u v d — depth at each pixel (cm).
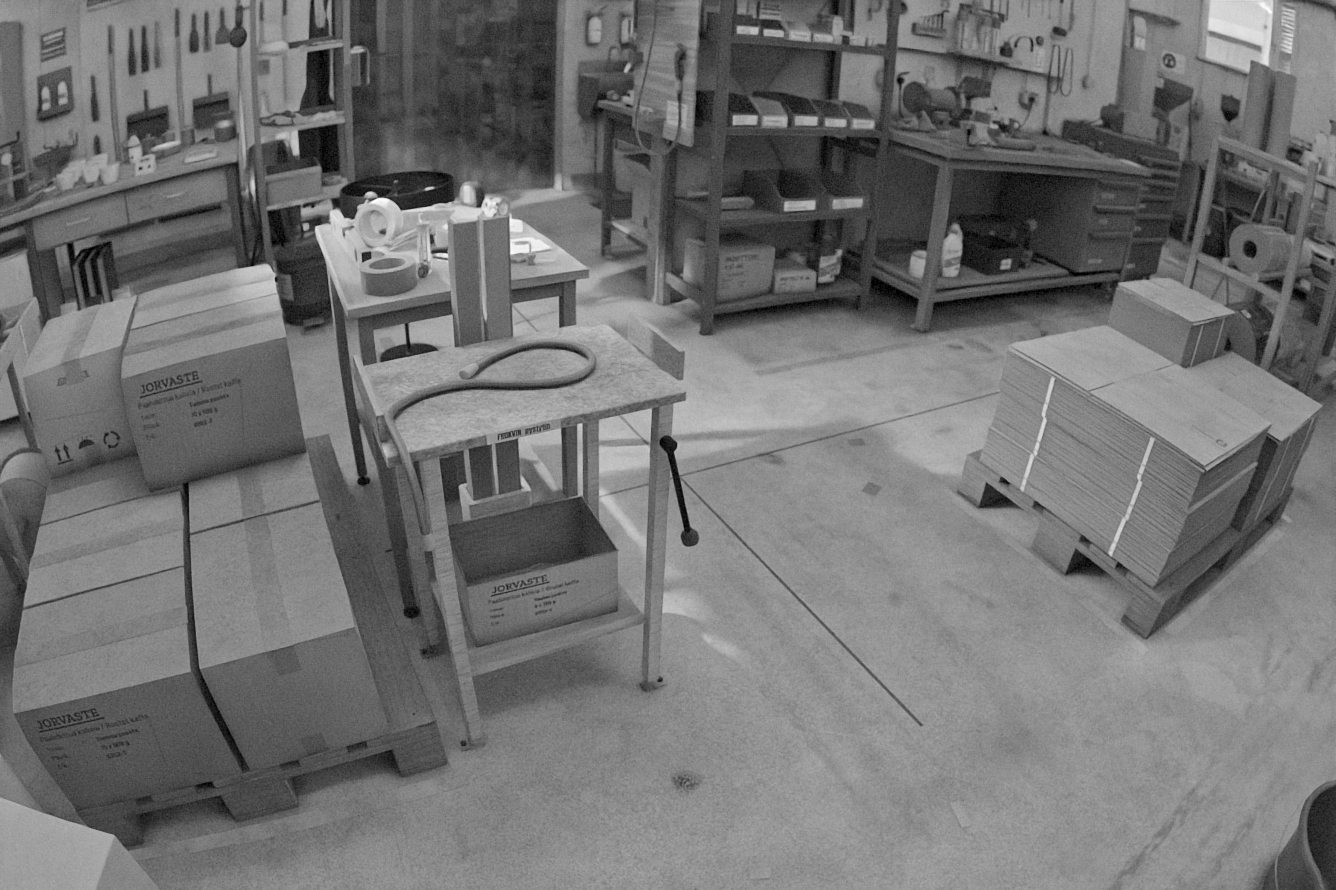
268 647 117.7
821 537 221.7
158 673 109.2
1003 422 221.2
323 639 122.1
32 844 40.0
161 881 114.7
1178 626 189.1
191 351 146.4
